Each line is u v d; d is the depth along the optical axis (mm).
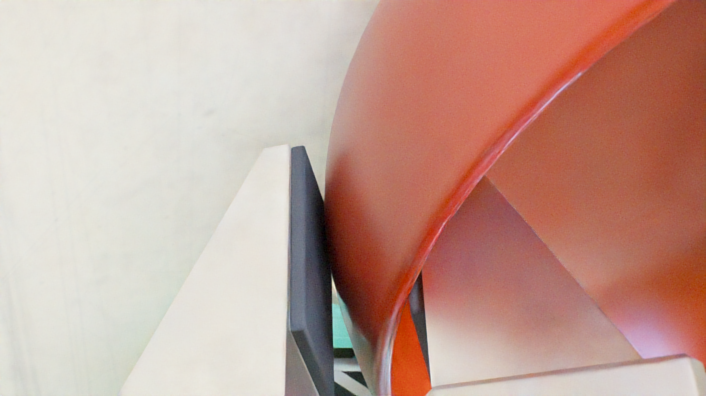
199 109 184
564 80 109
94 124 179
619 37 107
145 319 221
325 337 144
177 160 191
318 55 184
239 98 185
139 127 182
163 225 202
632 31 107
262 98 187
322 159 204
